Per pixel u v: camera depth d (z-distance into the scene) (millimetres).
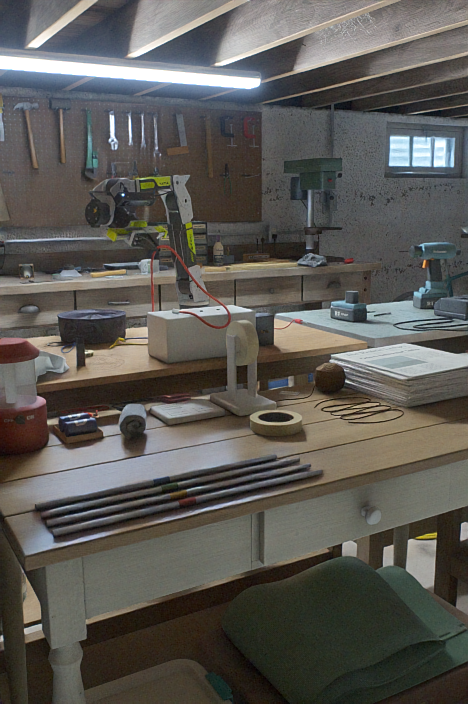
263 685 1567
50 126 3710
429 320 2379
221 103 4197
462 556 2120
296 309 4723
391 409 1633
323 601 1711
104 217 1839
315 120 4540
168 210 2107
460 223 5329
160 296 3548
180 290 2183
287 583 1805
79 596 1059
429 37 3050
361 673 1546
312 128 4540
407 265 5147
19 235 3764
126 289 3447
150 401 3824
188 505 1124
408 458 1327
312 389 1821
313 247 4393
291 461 1299
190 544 1147
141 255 4089
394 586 1885
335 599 1716
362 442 1417
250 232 4416
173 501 1144
